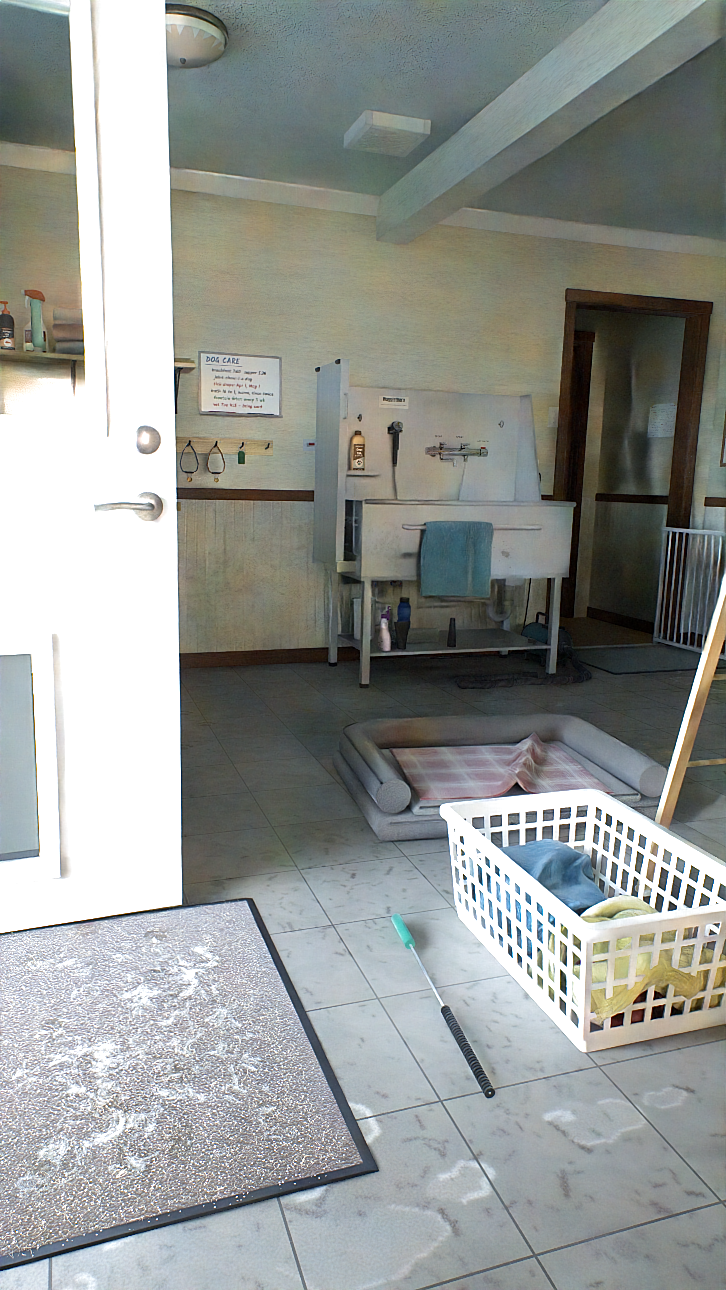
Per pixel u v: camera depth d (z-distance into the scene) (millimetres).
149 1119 1423
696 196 4499
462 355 4928
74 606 1896
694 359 5429
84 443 1845
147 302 1840
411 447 4847
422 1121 1440
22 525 1830
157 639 1972
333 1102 1468
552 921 1901
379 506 4207
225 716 3807
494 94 3366
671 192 4441
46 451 1822
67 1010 1701
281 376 4610
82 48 1715
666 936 1746
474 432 4952
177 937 1972
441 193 3879
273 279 4524
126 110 1766
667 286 5268
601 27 2763
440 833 2539
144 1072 1532
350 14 2824
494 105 3409
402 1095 1498
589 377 6526
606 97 2904
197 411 4517
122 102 1761
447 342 4886
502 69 3167
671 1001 1652
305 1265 1180
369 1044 1628
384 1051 1609
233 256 4441
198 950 1919
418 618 5131
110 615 1926
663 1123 1454
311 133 3775
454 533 4260
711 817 2784
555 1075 1559
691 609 5421
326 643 4973
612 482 6550
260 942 1957
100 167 1766
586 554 6813
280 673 4668
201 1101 1464
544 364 5101
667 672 4926
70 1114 1431
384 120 3550
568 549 4588
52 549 1859
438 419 4869
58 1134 1390
